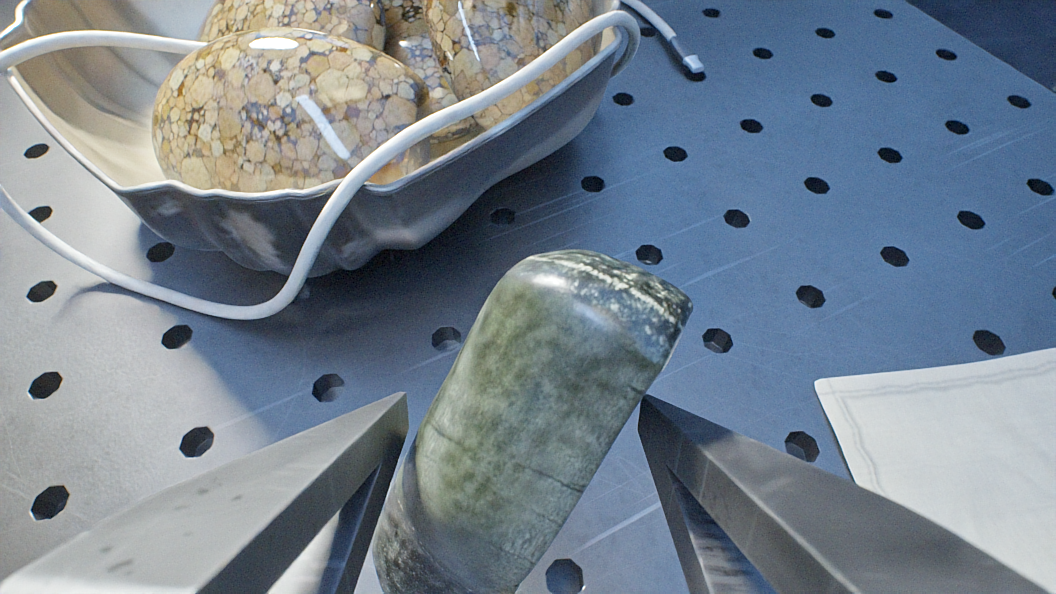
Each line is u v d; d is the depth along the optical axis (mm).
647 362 96
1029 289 252
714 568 97
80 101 264
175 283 254
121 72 299
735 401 222
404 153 213
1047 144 304
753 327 241
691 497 108
